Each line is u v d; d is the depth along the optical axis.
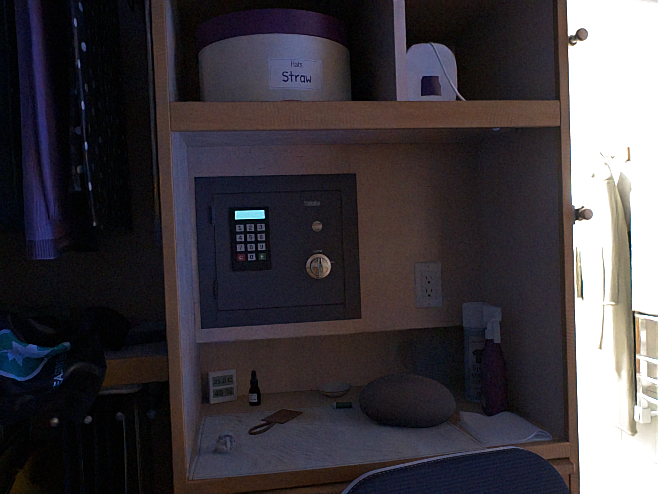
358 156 1.484
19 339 1.100
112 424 1.234
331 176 1.470
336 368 1.624
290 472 1.071
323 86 1.173
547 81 1.185
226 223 1.431
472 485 0.969
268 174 1.449
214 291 1.424
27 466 1.246
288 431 1.282
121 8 1.512
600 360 2.652
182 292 1.130
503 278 1.417
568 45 1.168
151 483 1.339
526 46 1.261
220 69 1.167
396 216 1.503
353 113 1.078
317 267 1.447
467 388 1.452
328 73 1.182
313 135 1.318
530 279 1.287
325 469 1.081
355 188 1.480
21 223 1.259
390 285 1.505
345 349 1.626
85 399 1.095
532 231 1.270
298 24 1.138
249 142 1.384
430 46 1.218
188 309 1.255
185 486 1.045
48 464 1.323
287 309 1.460
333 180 1.471
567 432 1.167
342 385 1.585
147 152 1.531
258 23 1.128
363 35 1.356
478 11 1.434
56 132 1.095
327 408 1.435
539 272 1.248
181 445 1.042
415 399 1.248
